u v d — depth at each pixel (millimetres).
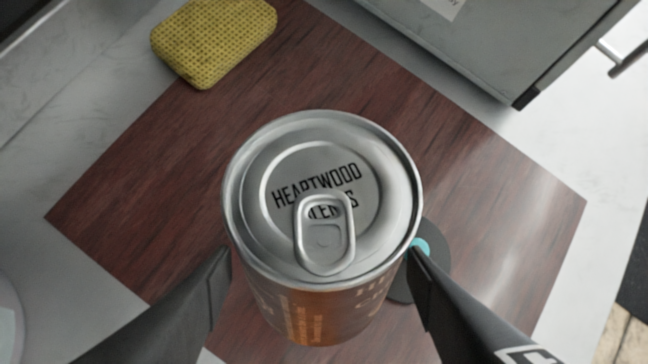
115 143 459
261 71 522
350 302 185
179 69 479
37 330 384
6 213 414
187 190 457
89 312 400
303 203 178
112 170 449
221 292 156
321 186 184
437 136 537
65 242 417
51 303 395
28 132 446
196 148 475
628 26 692
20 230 411
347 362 428
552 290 497
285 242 171
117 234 428
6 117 416
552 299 493
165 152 467
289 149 191
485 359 95
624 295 1536
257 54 529
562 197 542
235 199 180
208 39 480
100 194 438
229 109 498
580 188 554
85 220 427
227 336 416
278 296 184
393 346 442
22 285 395
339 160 190
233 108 499
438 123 544
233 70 516
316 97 524
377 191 183
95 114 467
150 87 490
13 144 438
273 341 422
